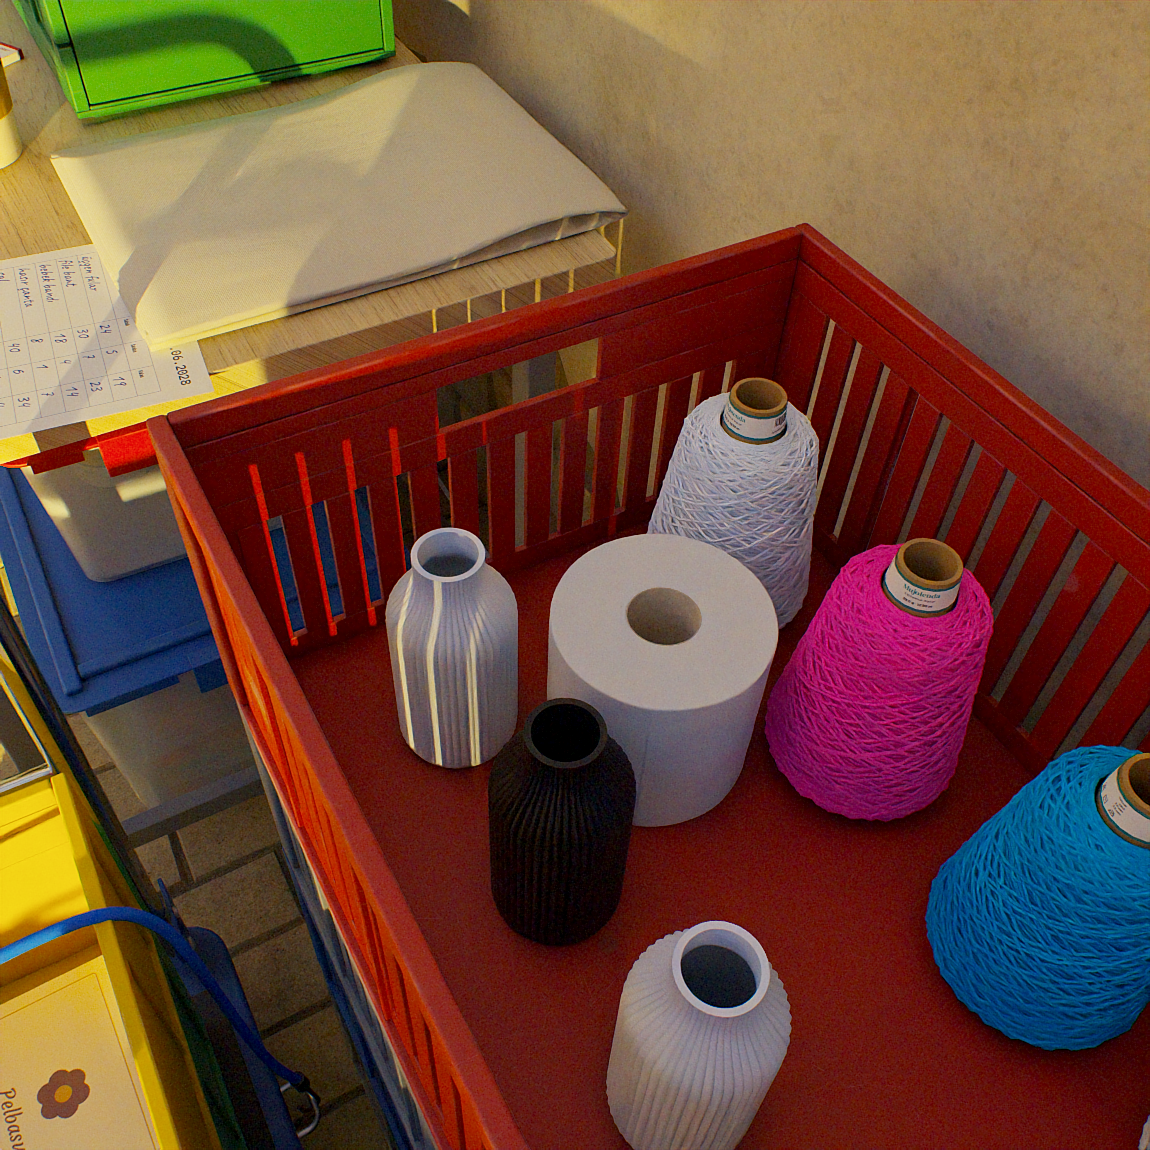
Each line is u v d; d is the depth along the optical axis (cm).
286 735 51.9
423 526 67.4
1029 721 78.3
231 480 57.6
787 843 62.4
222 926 124.9
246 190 90.7
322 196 90.0
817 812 63.8
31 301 81.1
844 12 69.9
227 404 54.5
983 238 66.9
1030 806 49.4
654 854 61.7
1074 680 60.1
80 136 97.3
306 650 69.6
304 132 97.8
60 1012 76.8
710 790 61.5
